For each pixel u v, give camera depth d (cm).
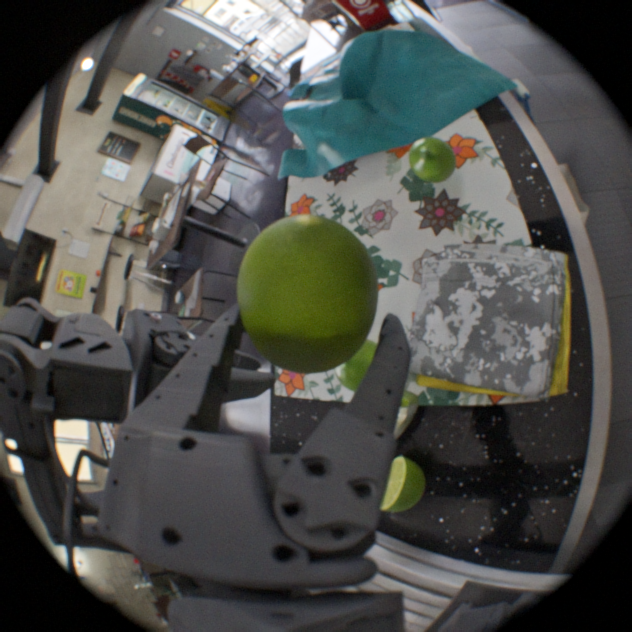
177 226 140.4
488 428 18.4
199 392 7.1
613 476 42.2
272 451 33.4
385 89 29.6
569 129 69.9
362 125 28.1
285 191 42.3
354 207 31.9
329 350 8.2
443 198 24.5
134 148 288.2
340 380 23.0
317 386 30.5
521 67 83.0
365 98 32.0
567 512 10.8
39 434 6.3
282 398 33.9
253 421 177.1
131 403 10.1
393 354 8.9
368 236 29.8
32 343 6.4
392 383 7.9
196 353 8.3
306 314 7.2
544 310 15.5
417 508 20.2
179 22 179.0
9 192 130.5
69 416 6.9
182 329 13.4
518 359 16.5
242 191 254.4
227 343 9.2
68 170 206.7
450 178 24.1
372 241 29.3
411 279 25.6
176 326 13.1
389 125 29.3
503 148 20.3
